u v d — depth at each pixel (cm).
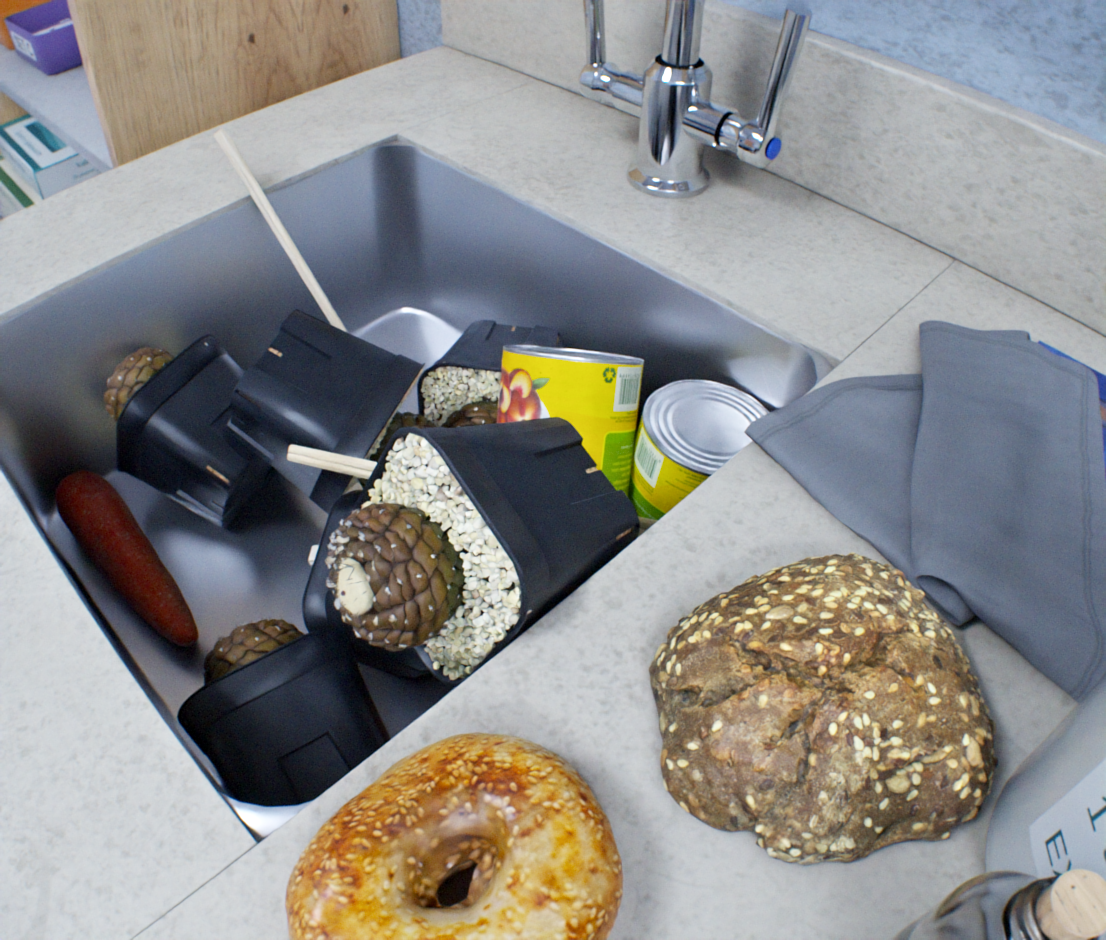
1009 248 47.0
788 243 50.6
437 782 24.2
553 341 56.6
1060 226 43.9
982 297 47.4
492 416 50.9
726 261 49.0
